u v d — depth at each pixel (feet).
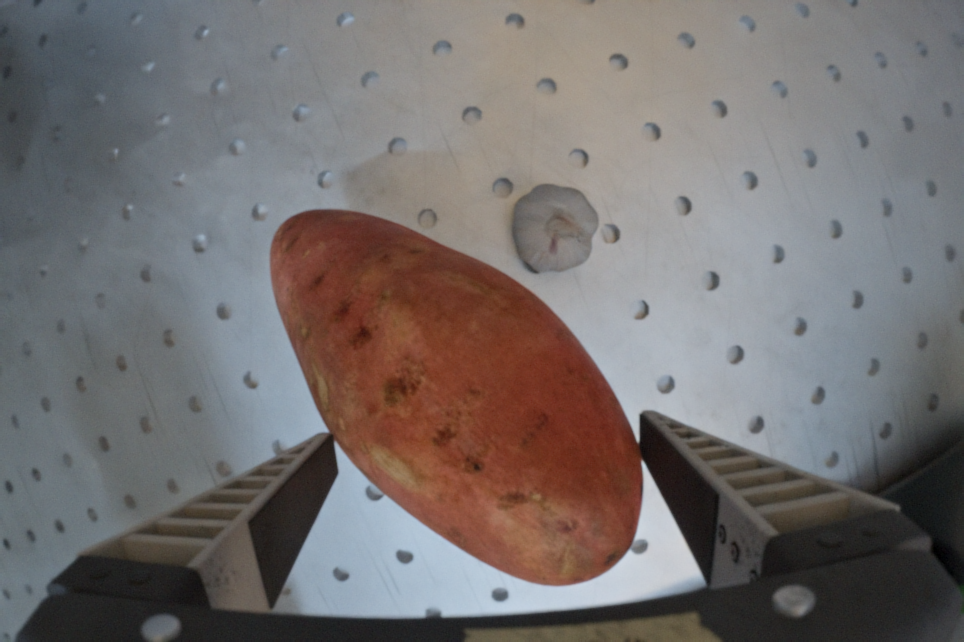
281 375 1.302
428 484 0.564
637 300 1.250
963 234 1.106
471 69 1.191
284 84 1.231
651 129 1.207
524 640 0.214
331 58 1.215
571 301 1.225
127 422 1.360
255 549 0.395
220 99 1.248
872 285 1.152
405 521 1.312
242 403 1.319
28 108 1.302
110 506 1.396
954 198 1.099
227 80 1.242
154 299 1.315
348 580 1.343
